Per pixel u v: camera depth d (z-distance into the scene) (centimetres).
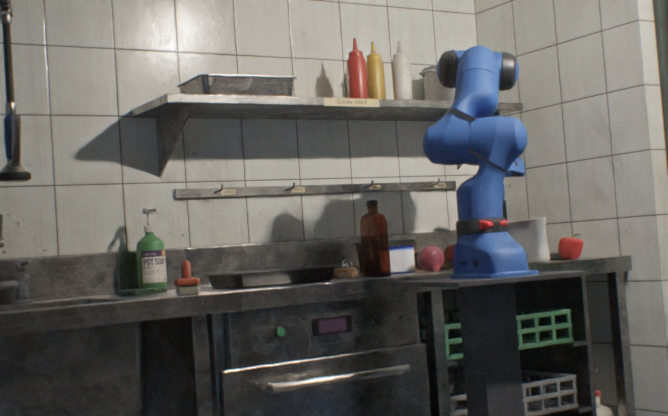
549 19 333.5
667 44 304.5
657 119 302.6
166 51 298.7
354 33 336.1
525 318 290.4
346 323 251.0
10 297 267.0
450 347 297.4
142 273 277.9
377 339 255.8
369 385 253.4
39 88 277.3
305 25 325.8
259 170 312.5
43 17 279.4
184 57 301.7
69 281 275.9
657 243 298.4
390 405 256.3
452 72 260.9
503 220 237.6
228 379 232.5
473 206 236.2
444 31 357.2
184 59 301.7
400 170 341.9
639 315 305.2
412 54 348.6
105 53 288.4
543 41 336.3
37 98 276.8
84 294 277.8
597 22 315.5
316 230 322.0
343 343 250.2
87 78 284.9
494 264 227.6
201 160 302.1
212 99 274.6
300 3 325.5
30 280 270.2
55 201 277.2
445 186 350.2
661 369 298.8
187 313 225.8
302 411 242.4
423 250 283.4
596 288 319.8
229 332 233.9
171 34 300.0
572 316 304.6
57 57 280.7
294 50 322.8
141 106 283.7
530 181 344.0
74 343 221.1
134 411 228.0
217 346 234.9
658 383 299.9
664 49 303.5
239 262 304.4
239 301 233.0
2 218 261.0
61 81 280.8
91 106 284.9
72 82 282.5
